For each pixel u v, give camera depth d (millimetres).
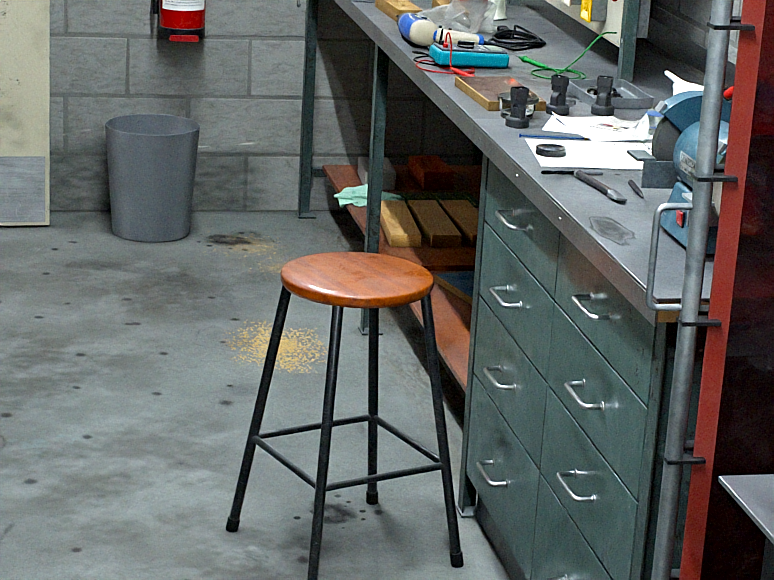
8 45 6062
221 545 4083
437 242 5625
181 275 5858
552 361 3585
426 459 4588
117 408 4795
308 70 6428
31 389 4888
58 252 6017
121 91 6371
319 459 3830
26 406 4776
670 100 3298
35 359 5097
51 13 6250
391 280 3874
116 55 6331
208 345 5272
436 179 6236
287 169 6560
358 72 6503
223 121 6467
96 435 4622
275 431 4103
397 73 6529
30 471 4399
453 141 6642
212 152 6494
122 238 6198
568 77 4109
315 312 5589
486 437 4070
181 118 6297
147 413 4774
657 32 4979
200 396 4903
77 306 5529
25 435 4599
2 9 6024
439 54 4523
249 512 4249
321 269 3921
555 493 3573
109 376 5005
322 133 6544
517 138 3897
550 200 3483
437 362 3928
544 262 3632
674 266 3094
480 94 4182
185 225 6230
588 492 3373
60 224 6313
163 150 6064
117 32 6309
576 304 3302
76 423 4688
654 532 3129
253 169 6536
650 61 4770
